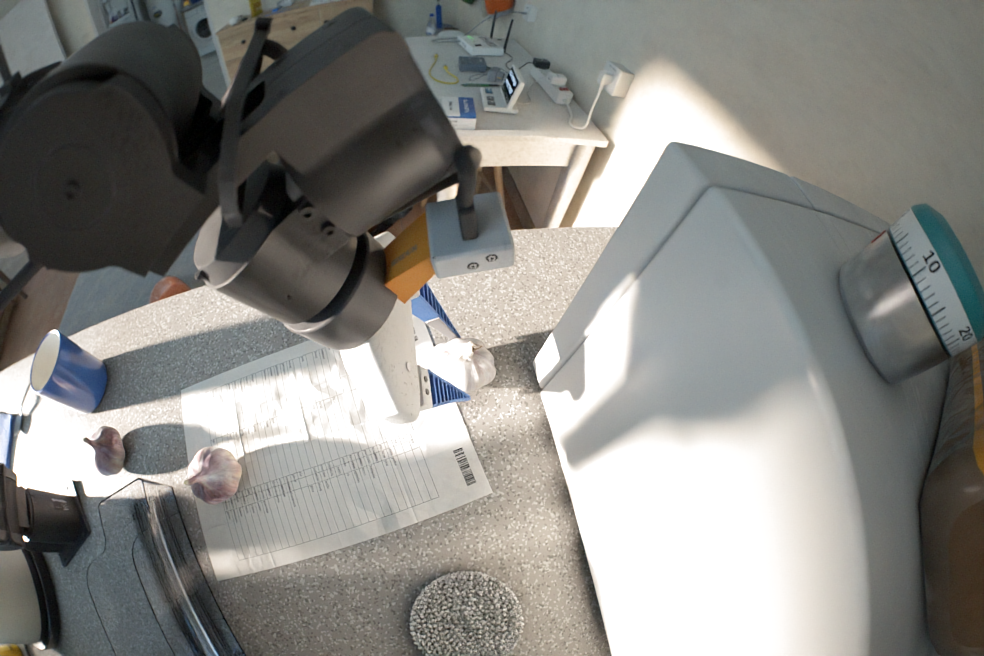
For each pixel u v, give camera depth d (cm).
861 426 7.4
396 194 10.9
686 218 12.2
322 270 12.6
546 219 119.6
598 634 26.7
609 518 23.3
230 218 7.7
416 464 30.9
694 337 13.3
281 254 10.8
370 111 8.0
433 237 14.3
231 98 5.5
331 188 9.4
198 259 10.2
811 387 8.1
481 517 30.0
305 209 9.7
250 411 30.0
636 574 20.1
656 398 16.6
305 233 10.8
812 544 7.8
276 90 6.6
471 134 74.6
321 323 14.6
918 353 6.4
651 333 16.1
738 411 11.4
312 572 25.6
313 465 29.3
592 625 27.0
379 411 18.7
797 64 28.1
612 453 21.8
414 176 10.5
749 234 9.6
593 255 43.7
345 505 28.4
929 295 5.3
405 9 171.1
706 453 13.4
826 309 9.1
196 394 29.4
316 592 24.9
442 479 30.7
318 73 6.2
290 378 31.9
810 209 13.0
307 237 11.0
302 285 12.3
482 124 77.2
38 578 12.3
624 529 21.3
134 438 25.9
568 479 30.0
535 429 33.8
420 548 28.1
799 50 26.1
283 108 6.6
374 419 31.8
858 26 13.5
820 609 6.8
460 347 30.8
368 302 15.4
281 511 27.1
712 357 12.4
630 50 63.4
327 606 24.6
